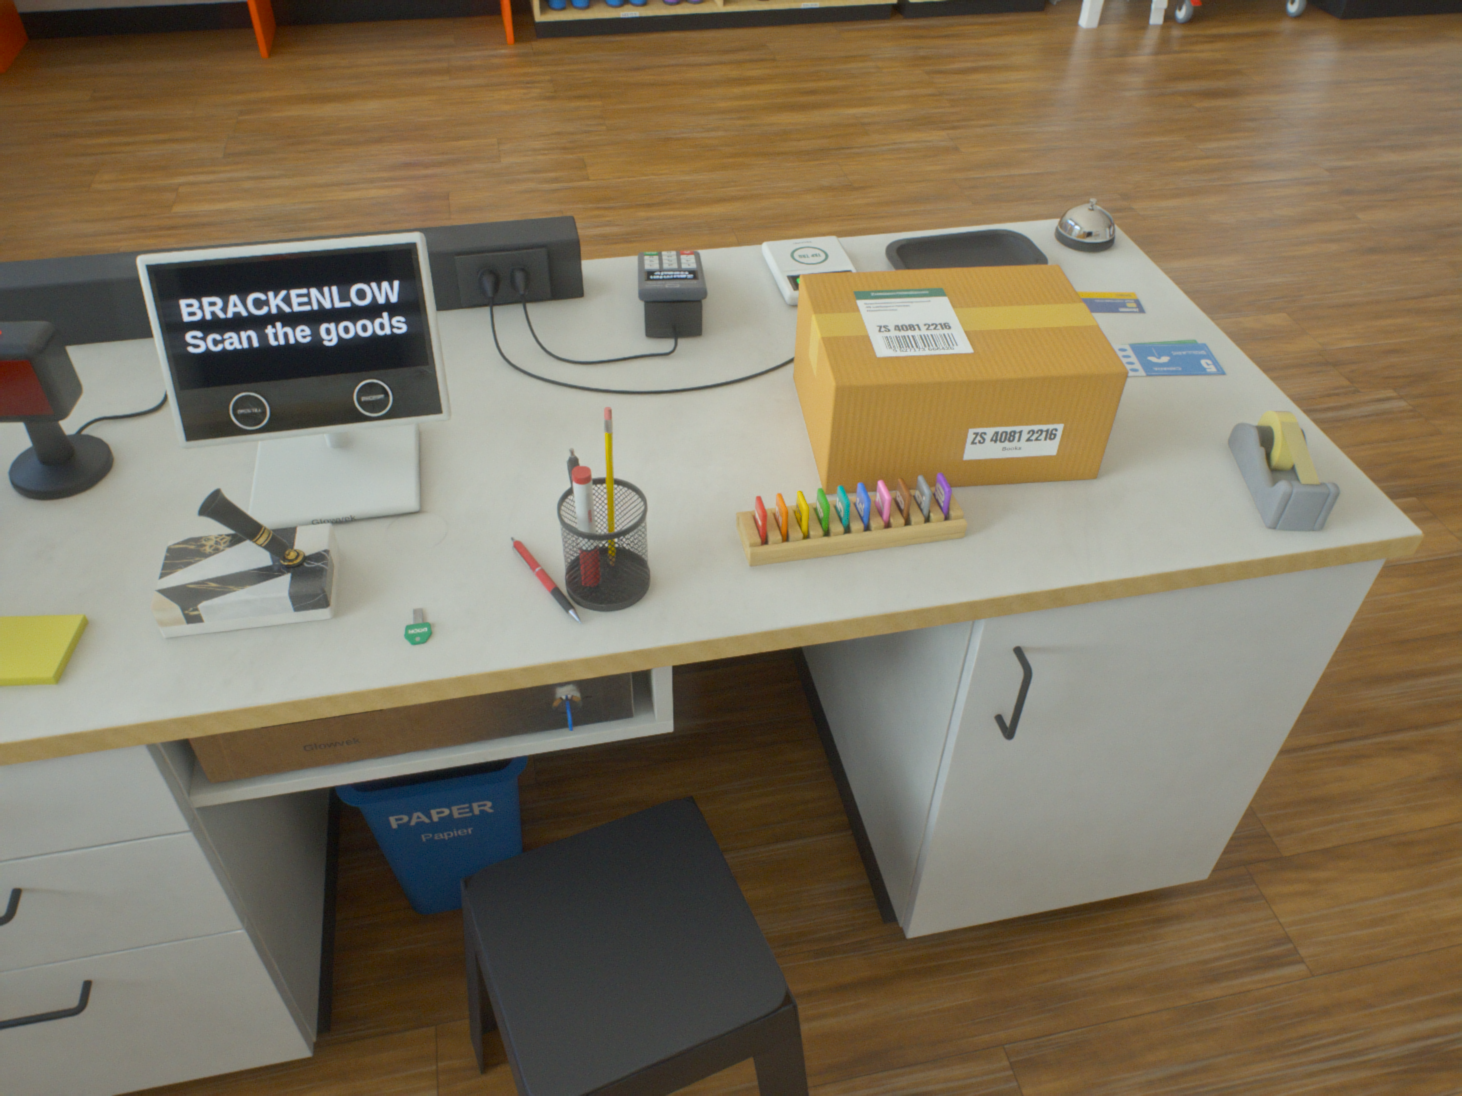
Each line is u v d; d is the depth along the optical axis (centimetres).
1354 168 364.5
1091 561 112.3
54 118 376.0
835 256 153.4
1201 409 132.0
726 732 191.0
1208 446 126.7
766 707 195.1
